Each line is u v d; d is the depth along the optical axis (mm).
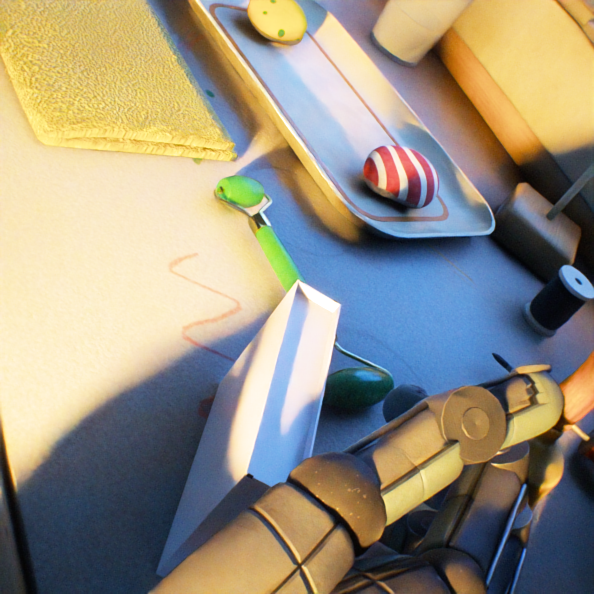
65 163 409
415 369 445
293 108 563
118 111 441
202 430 342
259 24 598
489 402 222
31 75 429
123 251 389
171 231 417
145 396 338
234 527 194
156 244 404
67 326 341
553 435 342
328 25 677
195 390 354
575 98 657
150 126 448
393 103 636
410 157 544
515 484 236
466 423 217
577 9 672
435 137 666
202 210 441
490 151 708
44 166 400
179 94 486
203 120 480
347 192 524
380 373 395
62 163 408
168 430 333
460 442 216
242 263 429
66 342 335
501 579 236
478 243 581
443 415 216
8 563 261
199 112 484
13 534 271
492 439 219
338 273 467
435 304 498
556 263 583
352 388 380
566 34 668
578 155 651
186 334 374
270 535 189
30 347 324
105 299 362
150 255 397
